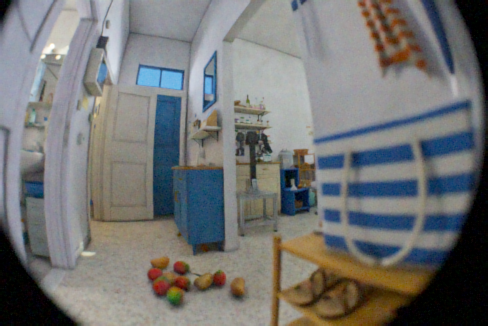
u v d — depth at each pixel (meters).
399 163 0.308
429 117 0.254
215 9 2.405
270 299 0.797
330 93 0.740
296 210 2.706
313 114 0.822
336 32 0.706
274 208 2.085
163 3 2.639
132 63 3.125
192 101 3.053
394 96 0.489
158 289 0.804
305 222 2.259
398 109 0.475
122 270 1.010
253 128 3.266
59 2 0.514
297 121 3.854
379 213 0.330
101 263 1.030
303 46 0.895
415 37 0.404
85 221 1.372
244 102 3.377
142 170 2.571
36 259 0.735
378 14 0.462
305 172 3.623
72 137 1.190
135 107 2.689
